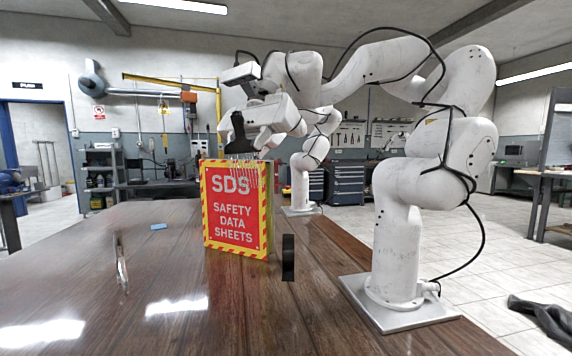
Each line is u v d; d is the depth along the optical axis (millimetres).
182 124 4398
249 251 717
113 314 472
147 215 1176
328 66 4900
